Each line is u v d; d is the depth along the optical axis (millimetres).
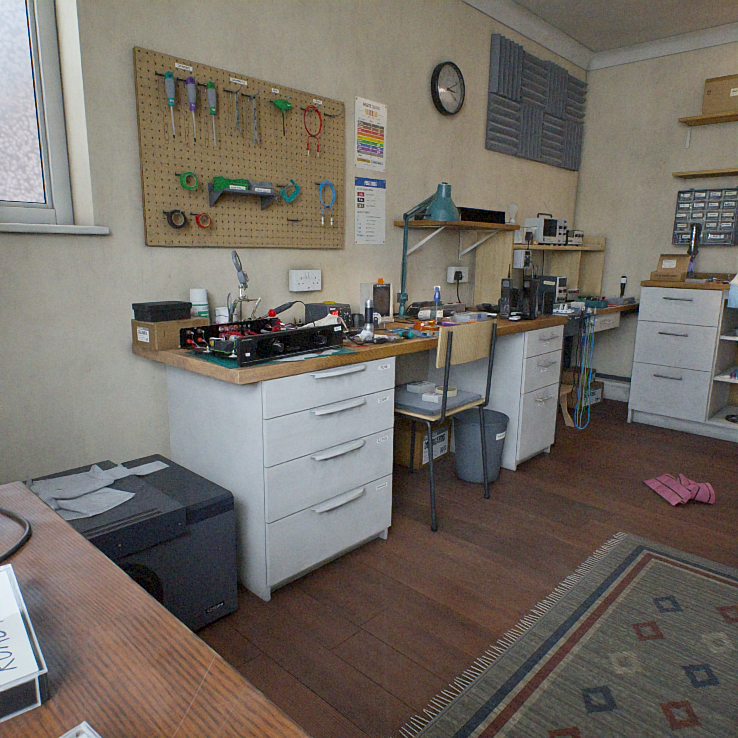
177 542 1506
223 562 1626
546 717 1328
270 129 2194
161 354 1806
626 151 3944
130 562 1417
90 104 1743
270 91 2169
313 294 2509
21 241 1664
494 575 1915
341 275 2614
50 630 306
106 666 281
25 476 1768
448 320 2692
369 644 1572
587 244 4170
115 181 1830
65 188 1873
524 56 3393
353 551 2054
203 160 2014
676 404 3437
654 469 2878
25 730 243
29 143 1806
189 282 2070
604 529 2246
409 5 2669
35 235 1688
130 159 1854
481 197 3334
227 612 1664
